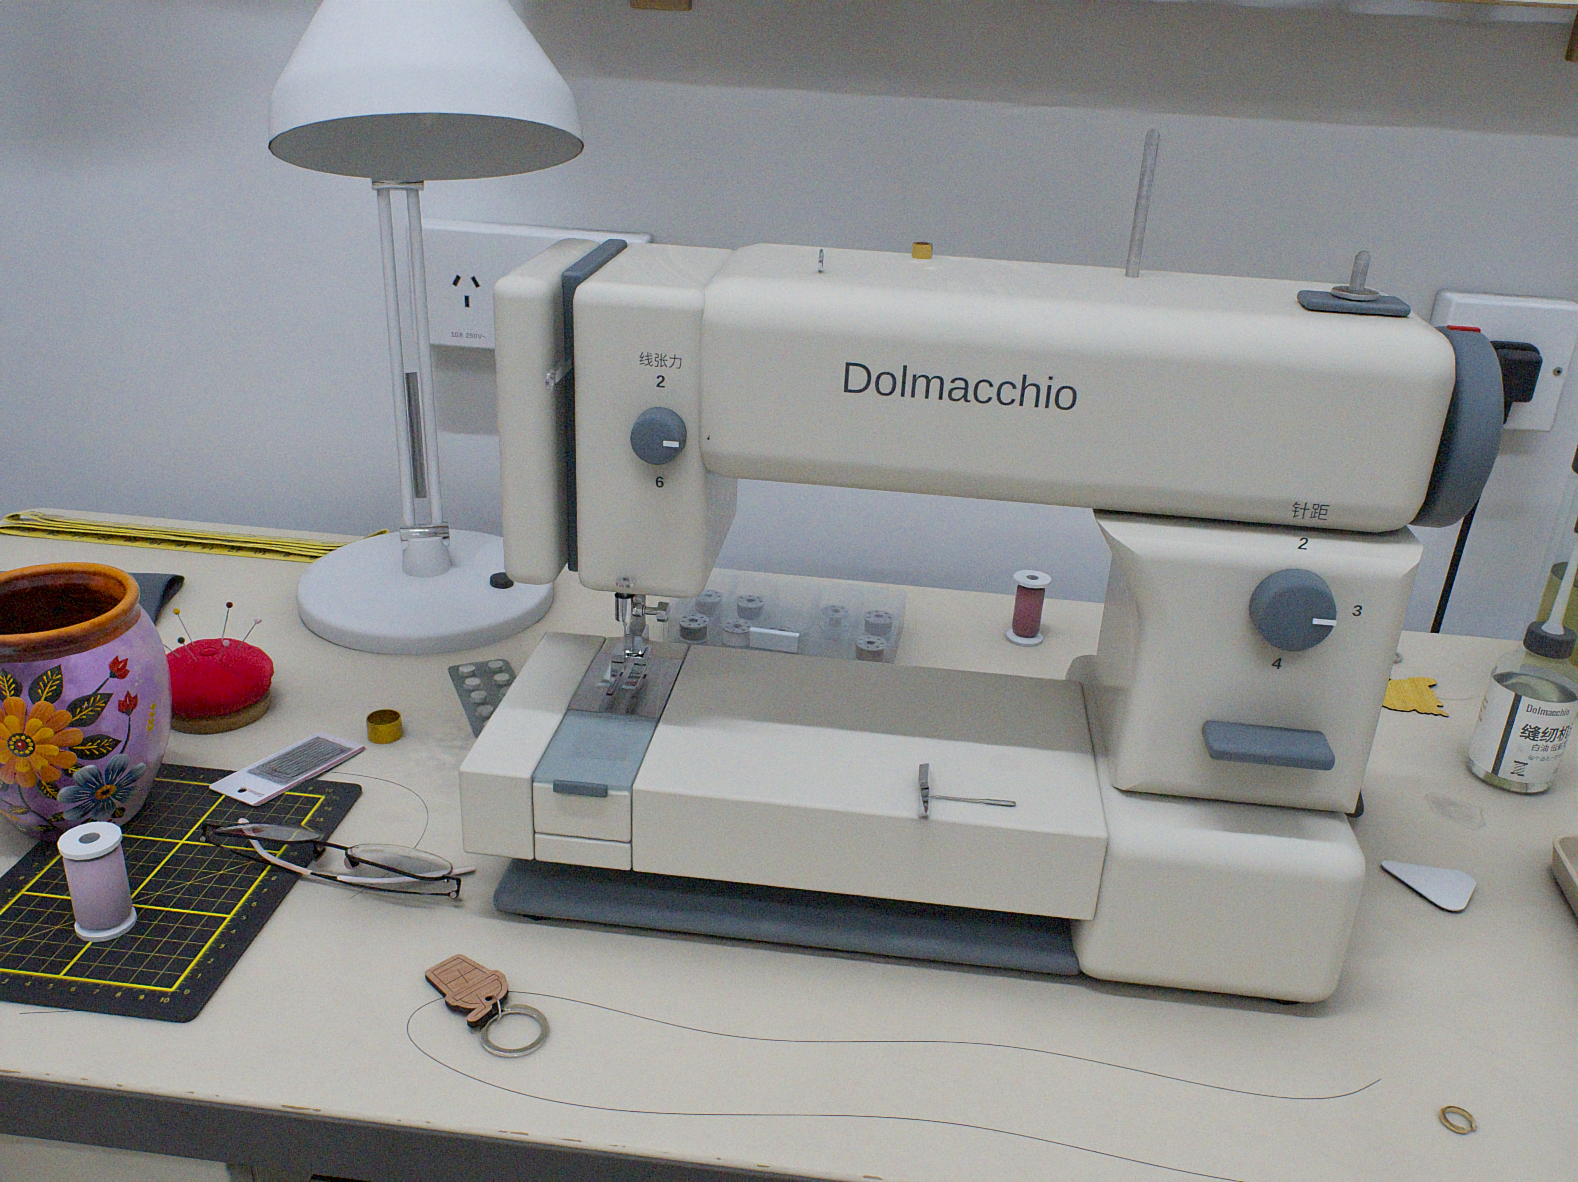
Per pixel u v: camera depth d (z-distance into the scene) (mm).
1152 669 567
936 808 579
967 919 621
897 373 533
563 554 600
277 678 827
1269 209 917
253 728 773
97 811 650
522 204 972
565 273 557
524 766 593
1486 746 776
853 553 1053
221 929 609
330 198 985
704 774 594
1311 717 565
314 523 1094
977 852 577
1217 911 576
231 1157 534
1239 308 531
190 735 762
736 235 964
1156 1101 546
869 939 609
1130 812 583
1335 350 513
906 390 535
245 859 656
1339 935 575
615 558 582
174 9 944
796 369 536
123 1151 575
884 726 640
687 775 593
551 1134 516
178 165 988
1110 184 922
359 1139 522
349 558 942
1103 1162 517
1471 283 922
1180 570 545
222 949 597
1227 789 584
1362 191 906
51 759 619
